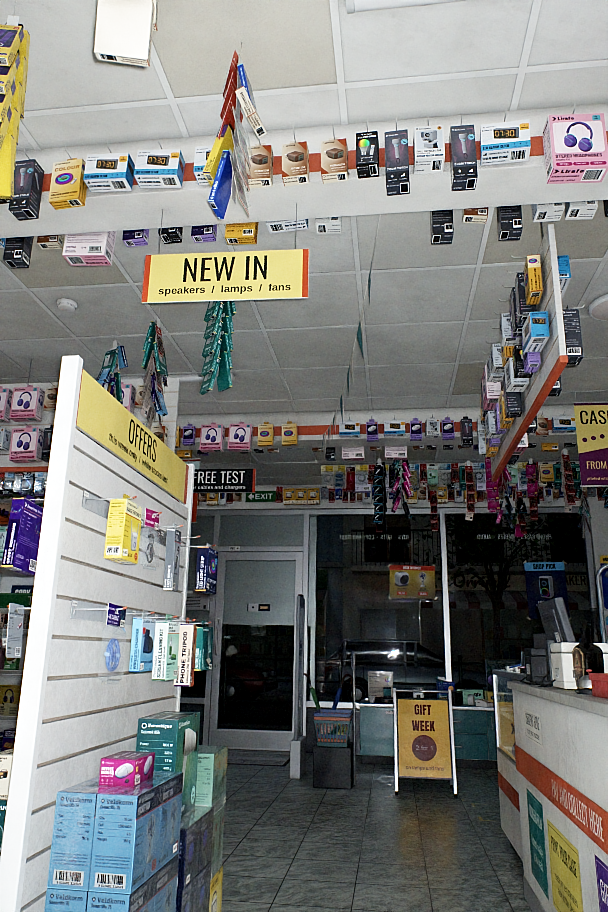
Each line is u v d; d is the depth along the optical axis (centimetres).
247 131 256.2
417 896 301.2
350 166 246.2
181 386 505.7
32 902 161.3
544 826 240.7
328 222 268.3
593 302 372.2
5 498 838.0
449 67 226.5
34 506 192.2
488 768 645.8
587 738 185.3
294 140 252.7
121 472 217.7
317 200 257.1
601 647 230.3
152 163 247.9
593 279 351.0
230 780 561.6
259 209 263.1
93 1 205.9
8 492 760.4
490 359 377.6
